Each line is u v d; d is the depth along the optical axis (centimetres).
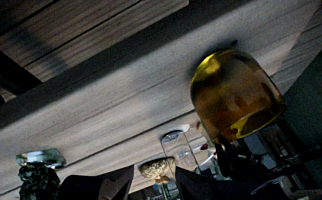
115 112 21.1
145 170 44.6
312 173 205.9
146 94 19.9
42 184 22.6
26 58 78.8
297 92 200.3
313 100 185.2
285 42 19.6
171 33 15.0
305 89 189.5
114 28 79.5
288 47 20.6
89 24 74.5
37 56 79.6
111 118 22.0
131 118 23.5
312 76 173.7
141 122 25.4
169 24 15.4
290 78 185.6
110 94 18.0
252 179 20.0
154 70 16.9
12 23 65.6
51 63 84.8
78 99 17.1
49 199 21.9
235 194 7.7
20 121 17.5
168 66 17.1
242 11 14.2
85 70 16.7
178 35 14.8
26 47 74.7
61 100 16.7
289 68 165.3
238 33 16.1
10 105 18.2
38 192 22.4
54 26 71.0
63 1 64.6
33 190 21.6
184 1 78.7
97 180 7.9
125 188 12.7
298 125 219.9
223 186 8.0
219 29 15.0
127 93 18.7
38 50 77.4
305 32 125.4
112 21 76.5
